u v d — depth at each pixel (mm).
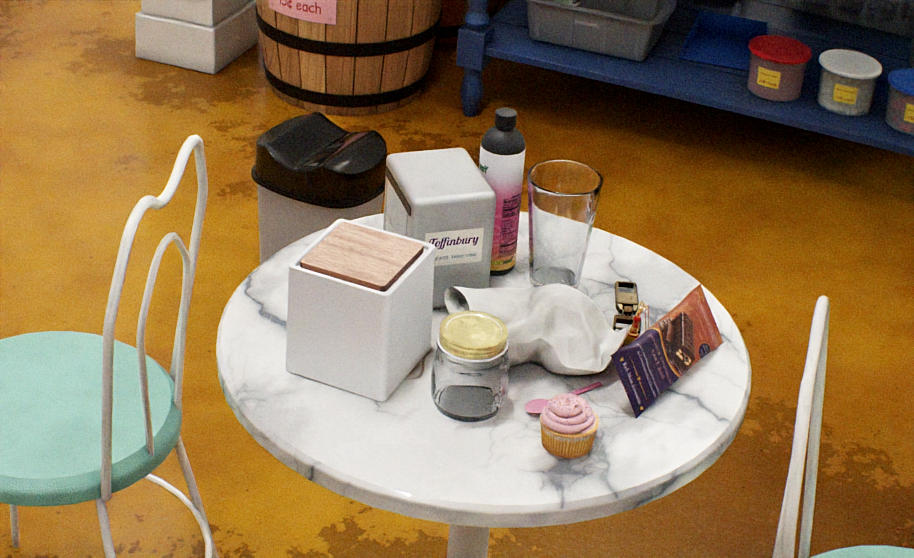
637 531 2701
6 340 2242
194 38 4144
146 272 3319
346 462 1635
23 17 4461
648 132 4034
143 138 3842
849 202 3782
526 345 1753
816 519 2748
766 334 3258
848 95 3697
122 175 3676
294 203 3100
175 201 3585
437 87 4181
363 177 3063
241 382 1743
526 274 1975
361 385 1729
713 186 3804
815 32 4178
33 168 3682
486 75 4269
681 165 3888
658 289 1963
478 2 3874
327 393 1736
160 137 3852
